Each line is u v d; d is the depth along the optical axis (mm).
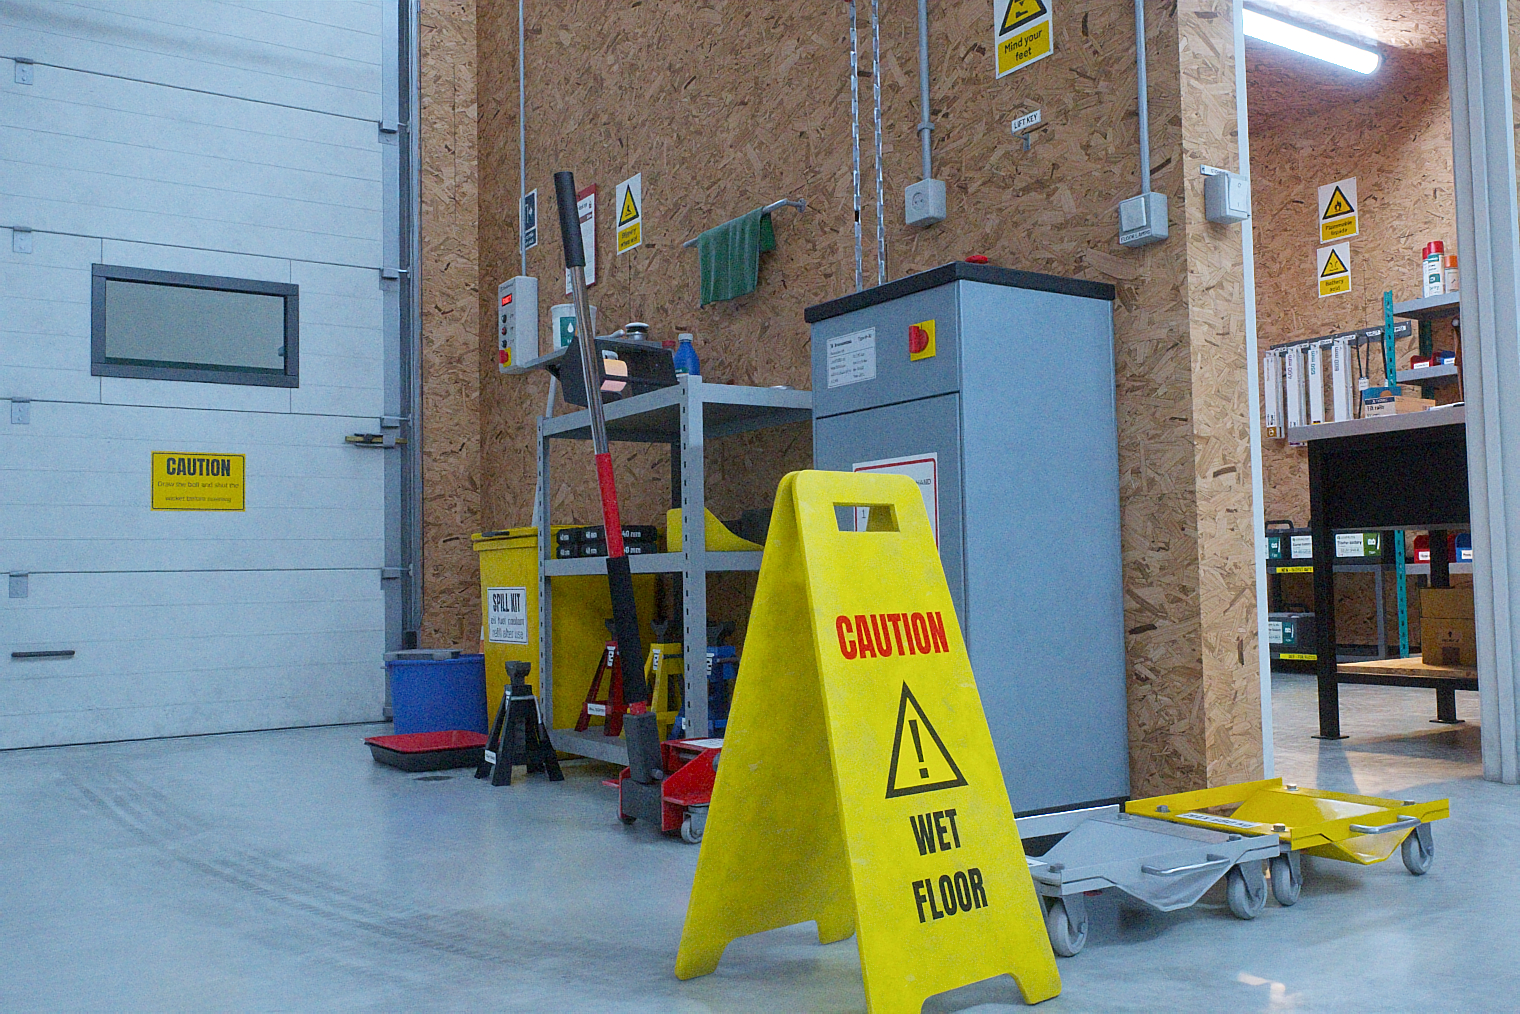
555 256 4566
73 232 4337
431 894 2106
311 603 4684
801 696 1644
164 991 1622
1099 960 1674
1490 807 2680
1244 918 1853
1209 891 2023
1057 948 1676
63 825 2804
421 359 4883
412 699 3982
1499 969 1603
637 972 1662
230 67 4639
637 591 3817
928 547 1638
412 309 4890
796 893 1714
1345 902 1940
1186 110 2377
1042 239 2649
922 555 1627
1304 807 2190
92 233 4368
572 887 2135
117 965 1740
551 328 4585
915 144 2980
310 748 4076
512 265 4877
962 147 2850
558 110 4562
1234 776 2345
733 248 3478
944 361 2301
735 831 1623
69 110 4351
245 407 4600
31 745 4185
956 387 2275
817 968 1664
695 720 2867
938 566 1638
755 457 3506
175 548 4450
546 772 3451
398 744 3821
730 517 3605
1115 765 2410
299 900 2084
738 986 1596
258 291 4642
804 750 1667
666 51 3936
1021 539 2314
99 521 4328
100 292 4365
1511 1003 1478
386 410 4870
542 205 4662
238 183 4631
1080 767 2361
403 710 3992
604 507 2553
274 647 4606
